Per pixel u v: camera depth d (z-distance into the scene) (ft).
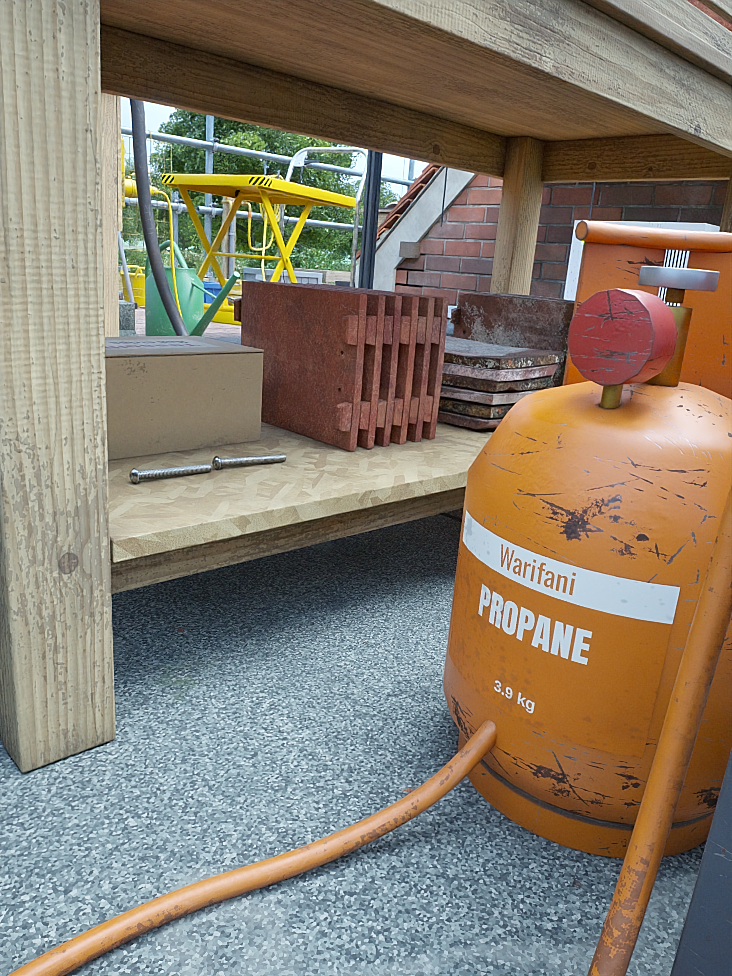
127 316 9.481
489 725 1.587
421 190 11.638
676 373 1.565
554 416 1.496
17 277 1.397
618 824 1.550
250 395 2.631
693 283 1.471
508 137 4.455
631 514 1.341
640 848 1.017
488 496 1.544
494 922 1.397
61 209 1.418
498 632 1.541
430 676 2.246
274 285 2.828
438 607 2.716
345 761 1.827
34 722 1.664
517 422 1.577
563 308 3.605
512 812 1.657
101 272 1.504
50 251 1.425
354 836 1.496
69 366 1.510
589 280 1.777
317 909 1.395
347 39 2.759
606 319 1.411
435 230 11.594
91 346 1.530
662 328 1.370
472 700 1.642
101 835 1.529
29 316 1.431
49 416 1.508
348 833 1.499
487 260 10.968
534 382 3.256
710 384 1.774
